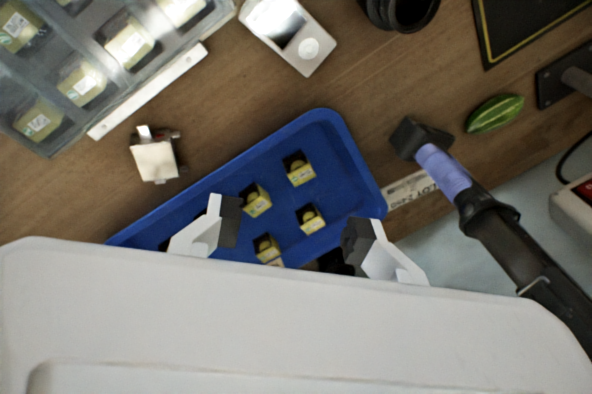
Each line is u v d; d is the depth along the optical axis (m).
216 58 0.385
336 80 0.433
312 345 0.104
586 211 0.363
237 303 0.109
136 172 0.456
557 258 0.553
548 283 0.305
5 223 0.463
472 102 0.502
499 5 0.414
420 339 0.115
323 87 0.436
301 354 0.101
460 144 0.551
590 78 0.465
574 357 0.124
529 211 0.612
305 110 0.451
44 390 0.082
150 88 0.378
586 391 0.115
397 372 0.104
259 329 0.104
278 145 0.475
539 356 0.121
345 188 0.556
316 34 0.379
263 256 0.565
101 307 0.098
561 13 0.438
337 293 0.121
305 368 0.098
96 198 0.469
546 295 0.305
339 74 0.429
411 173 0.570
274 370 0.096
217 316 0.104
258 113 0.440
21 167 0.418
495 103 0.484
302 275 0.124
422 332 0.117
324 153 0.501
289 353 0.101
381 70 0.438
